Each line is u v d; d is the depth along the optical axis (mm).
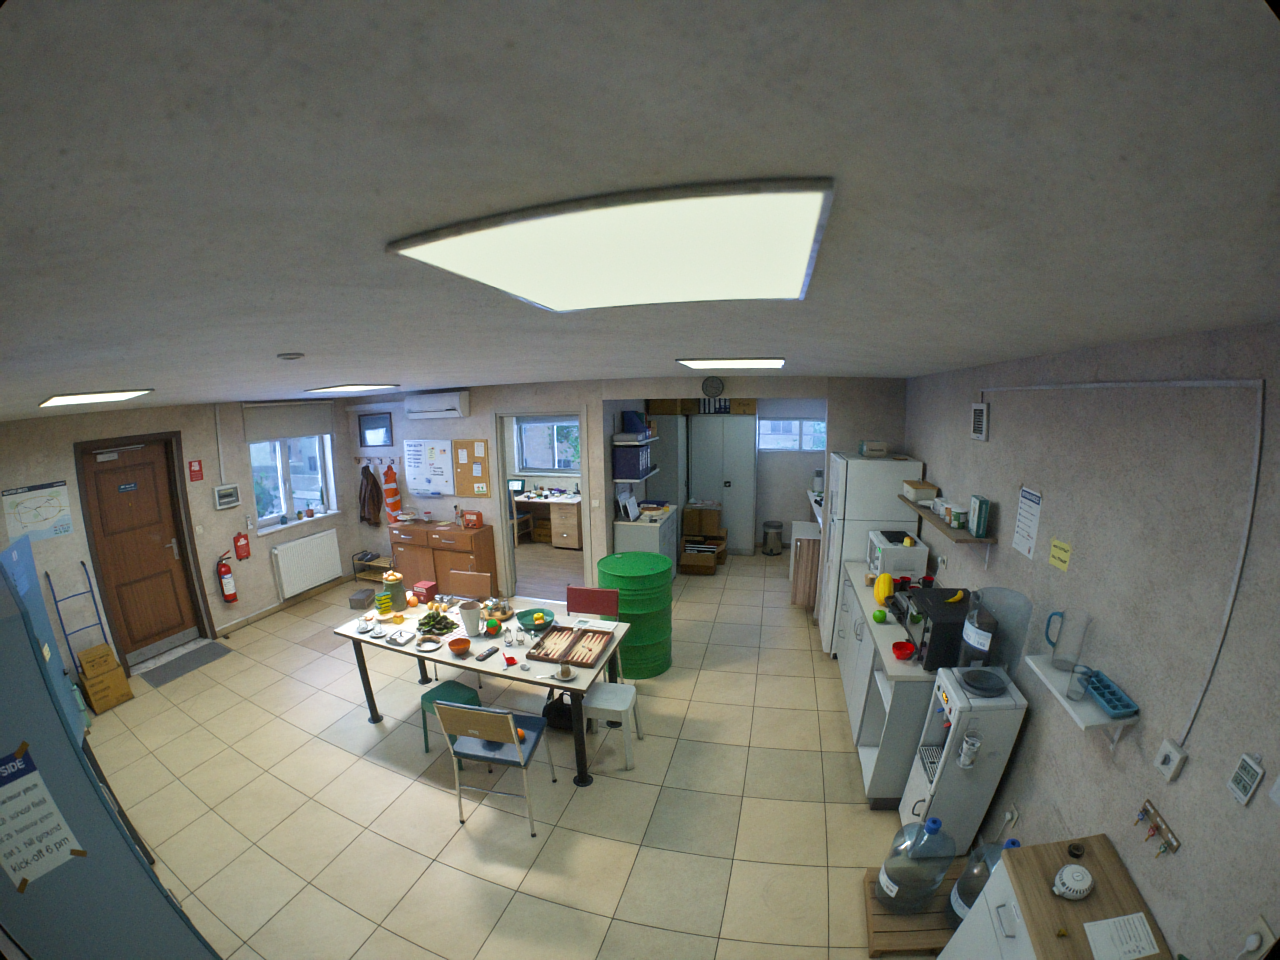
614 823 2166
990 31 179
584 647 2695
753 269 797
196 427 3582
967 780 1574
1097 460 1264
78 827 462
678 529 6295
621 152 413
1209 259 364
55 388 1162
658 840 2043
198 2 121
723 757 2677
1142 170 259
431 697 2614
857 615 2962
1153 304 640
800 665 3713
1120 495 1127
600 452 4744
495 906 1602
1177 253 392
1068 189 348
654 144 397
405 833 1968
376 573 5700
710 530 6303
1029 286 732
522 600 5233
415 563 5130
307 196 412
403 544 5138
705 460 6651
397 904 1525
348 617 4566
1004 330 1216
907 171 403
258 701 2889
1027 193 385
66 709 946
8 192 165
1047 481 1622
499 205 526
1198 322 656
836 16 205
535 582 5796
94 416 2546
